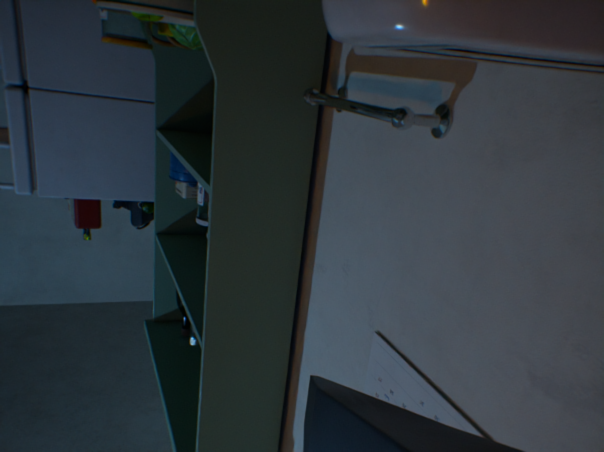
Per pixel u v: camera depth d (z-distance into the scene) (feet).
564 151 1.863
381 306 3.004
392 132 2.849
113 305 11.954
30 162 6.006
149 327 6.625
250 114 3.439
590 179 1.775
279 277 3.944
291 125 3.554
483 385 2.261
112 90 5.978
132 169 6.343
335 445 0.232
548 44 0.791
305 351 4.067
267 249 3.827
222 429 4.281
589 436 1.812
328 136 3.576
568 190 1.851
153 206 6.590
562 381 1.897
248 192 3.624
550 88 1.914
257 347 4.106
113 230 11.539
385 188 2.928
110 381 9.251
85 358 9.836
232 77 3.322
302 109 3.539
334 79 3.470
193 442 4.754
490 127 2.182
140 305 12.108
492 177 2.176
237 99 3.379
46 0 5.516
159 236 6.297
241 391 4.207
